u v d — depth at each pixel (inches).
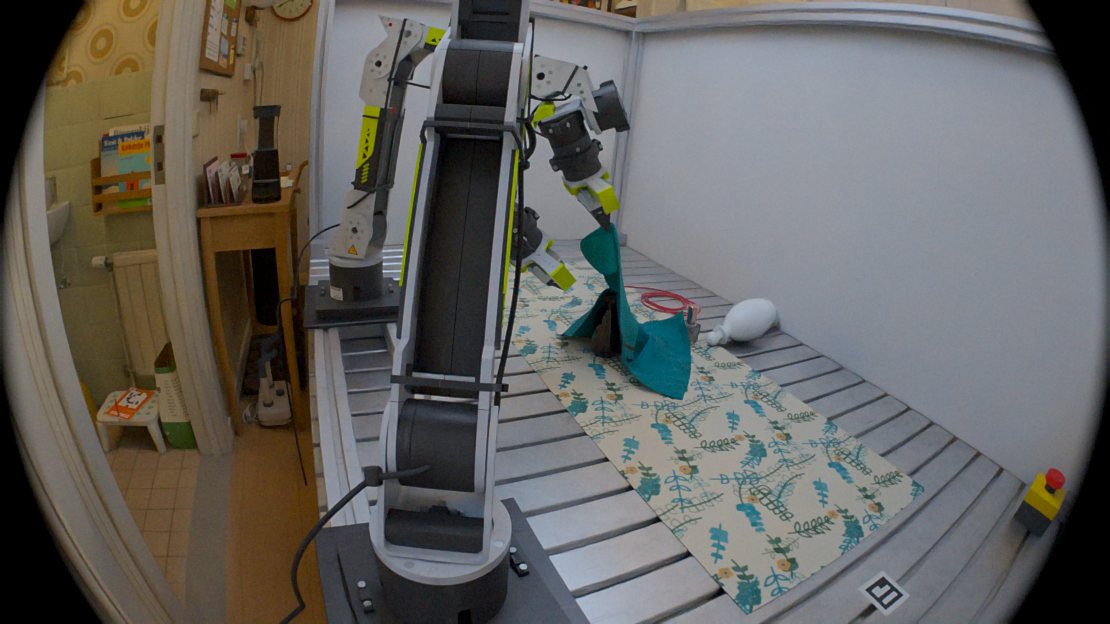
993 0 23.82
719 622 14.83
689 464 23.52
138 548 21.66
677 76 50.23
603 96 25.44
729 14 40.52
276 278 92.19
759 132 41.26
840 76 32.63
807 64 35.26
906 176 29.00
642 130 56.93
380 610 11.90
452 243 13.99
